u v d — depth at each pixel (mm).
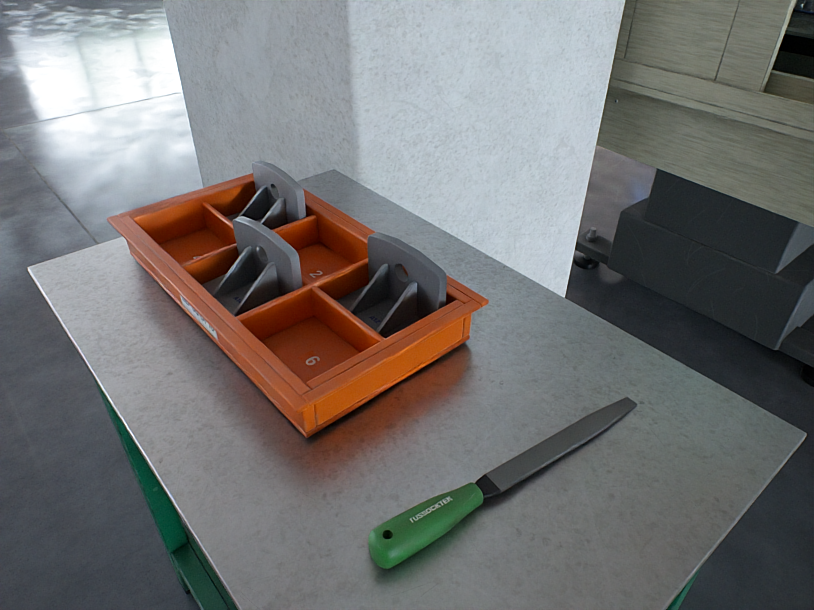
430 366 649
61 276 782
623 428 581
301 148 1228
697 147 1560
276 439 566
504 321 714
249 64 1260
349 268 706
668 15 1425
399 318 662
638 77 1517
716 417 593
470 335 692
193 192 845
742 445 565
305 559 469
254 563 466
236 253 749
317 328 681
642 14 1471
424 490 522
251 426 579
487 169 1350
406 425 581
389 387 614
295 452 554
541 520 499
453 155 1254
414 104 1117
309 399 523
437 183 1261
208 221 844
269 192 845
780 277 1696
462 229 1392
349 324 638
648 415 595
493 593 449
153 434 570
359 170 1106
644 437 572
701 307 1919
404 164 1172
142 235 747
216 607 1074
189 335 688
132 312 722
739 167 1498
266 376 546
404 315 666
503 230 1505
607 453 556
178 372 638
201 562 1144
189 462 544
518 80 1279
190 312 697
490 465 544
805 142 1366
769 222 1658
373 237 684
